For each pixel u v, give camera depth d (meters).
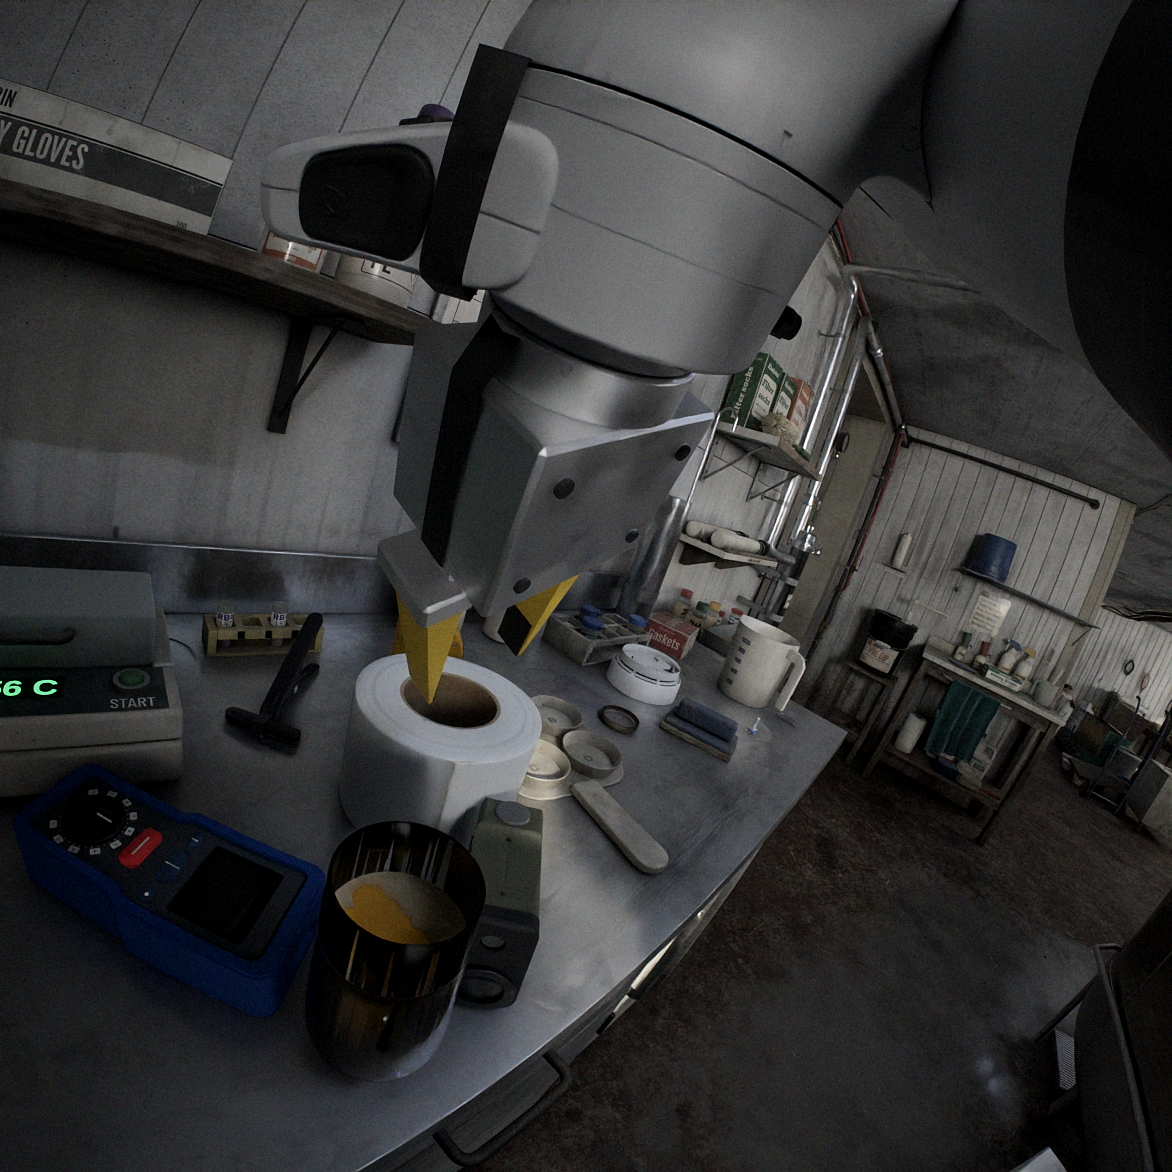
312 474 0.597
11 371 0.312
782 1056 0.931
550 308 0.093
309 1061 0.176
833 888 1.657
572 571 0.178
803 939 1.368
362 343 0.573
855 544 2.837
